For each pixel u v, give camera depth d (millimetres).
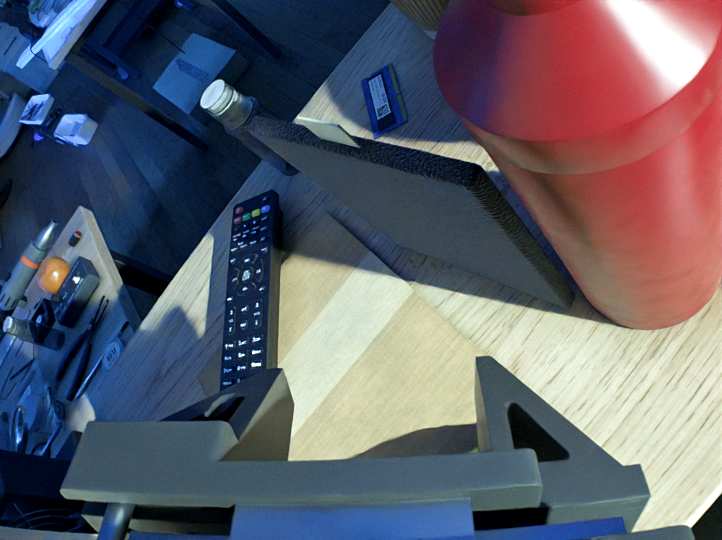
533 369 290
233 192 2007
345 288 373
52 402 668
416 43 430
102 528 88
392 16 459
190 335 450
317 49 2058
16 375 885
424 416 309
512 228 208
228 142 2148
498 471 87
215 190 2076
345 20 2034
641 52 109
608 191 141
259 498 87
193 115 2226
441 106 391
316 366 363
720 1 110
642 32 108
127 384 475
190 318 457
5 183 3638
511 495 86
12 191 3522
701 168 144
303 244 409
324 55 2018
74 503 523
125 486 90
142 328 491
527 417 126
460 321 323
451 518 84
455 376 308
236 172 2043
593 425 263
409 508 86
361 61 458
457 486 85
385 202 260
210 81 2219
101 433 100
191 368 435
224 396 129
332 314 371
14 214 3322
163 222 2200
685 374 247
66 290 816
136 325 743
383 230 340
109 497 90
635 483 106
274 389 135
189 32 2765
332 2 2130
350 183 257
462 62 135
